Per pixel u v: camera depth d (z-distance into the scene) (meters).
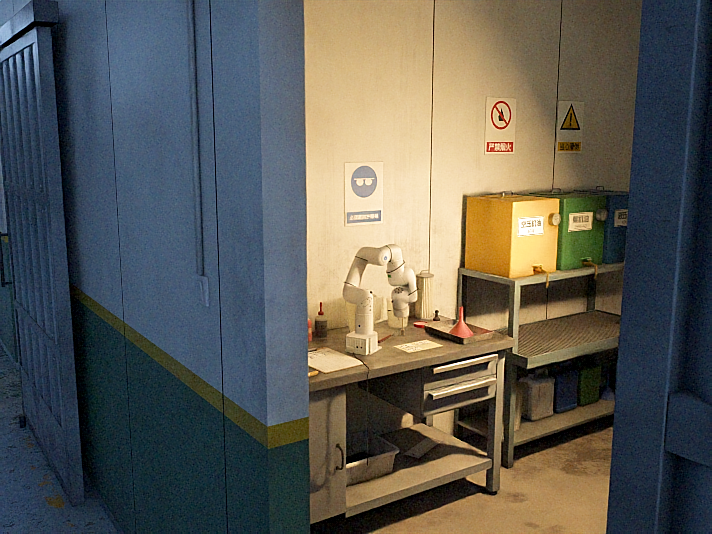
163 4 2.116
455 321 3.688
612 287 4.907
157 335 2.477
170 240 2.268
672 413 0.699
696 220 0.685
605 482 3.743
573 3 4.285
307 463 1.879
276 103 1.677
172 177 2.196
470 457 3.591
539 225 3.827
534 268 3.853
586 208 4.024
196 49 1.940
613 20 4.508
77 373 3.662
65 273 3.267
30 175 3.547
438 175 3.896
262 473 1.848
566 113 4.387
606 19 4.470
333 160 3.510
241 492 1.979
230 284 1.902
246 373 1.871
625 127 4.730
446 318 3.855
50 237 3.236
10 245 4.327
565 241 3.965
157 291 2.430
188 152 2.064
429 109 3.795
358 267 3.320
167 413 2.469
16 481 3.743
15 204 4.028
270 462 1.815
